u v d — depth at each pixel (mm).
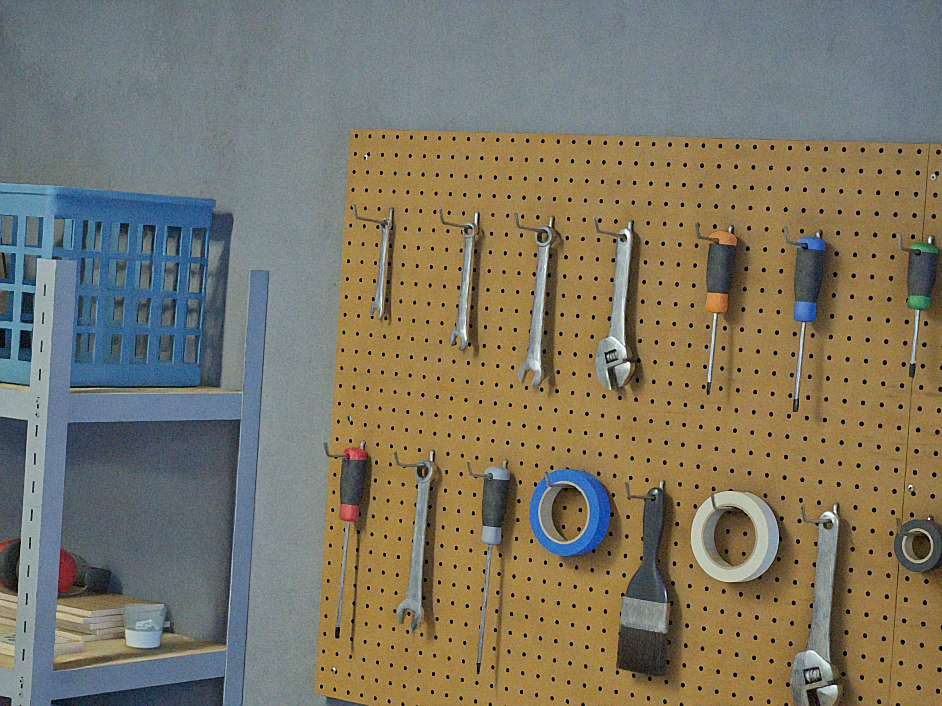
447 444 3302
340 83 3464
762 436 2992
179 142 3665
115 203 3400
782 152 2978
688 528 3058
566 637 3175
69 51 3819
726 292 3000
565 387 3180
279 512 3530
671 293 3077
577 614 3164
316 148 3492
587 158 3161
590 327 3155
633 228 3115
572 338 3173
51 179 3843
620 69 3161
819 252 2916
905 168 2872
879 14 2925
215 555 3610
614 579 3128
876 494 2892
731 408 3020
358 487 3370
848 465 2916
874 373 2896
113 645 3511
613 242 3134
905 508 2868
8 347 3679
